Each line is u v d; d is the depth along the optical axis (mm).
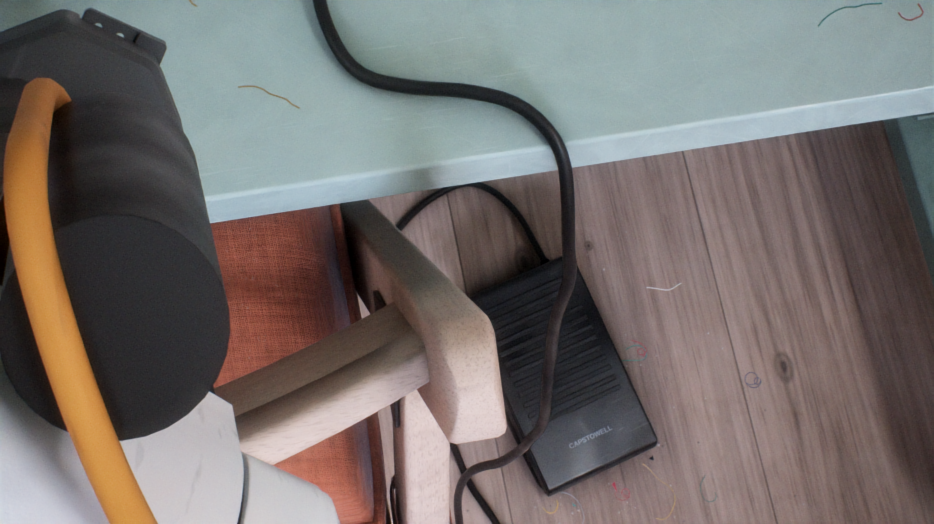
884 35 705
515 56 693
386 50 691
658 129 685
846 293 1478
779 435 1428
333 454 847
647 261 1479
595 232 1487
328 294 876
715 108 689
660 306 1465
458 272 1467
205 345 287
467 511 1391
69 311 275
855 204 1509
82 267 280
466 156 676
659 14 703
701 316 1463
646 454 1416
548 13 701
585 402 1396
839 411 1439
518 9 701
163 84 484
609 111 686
